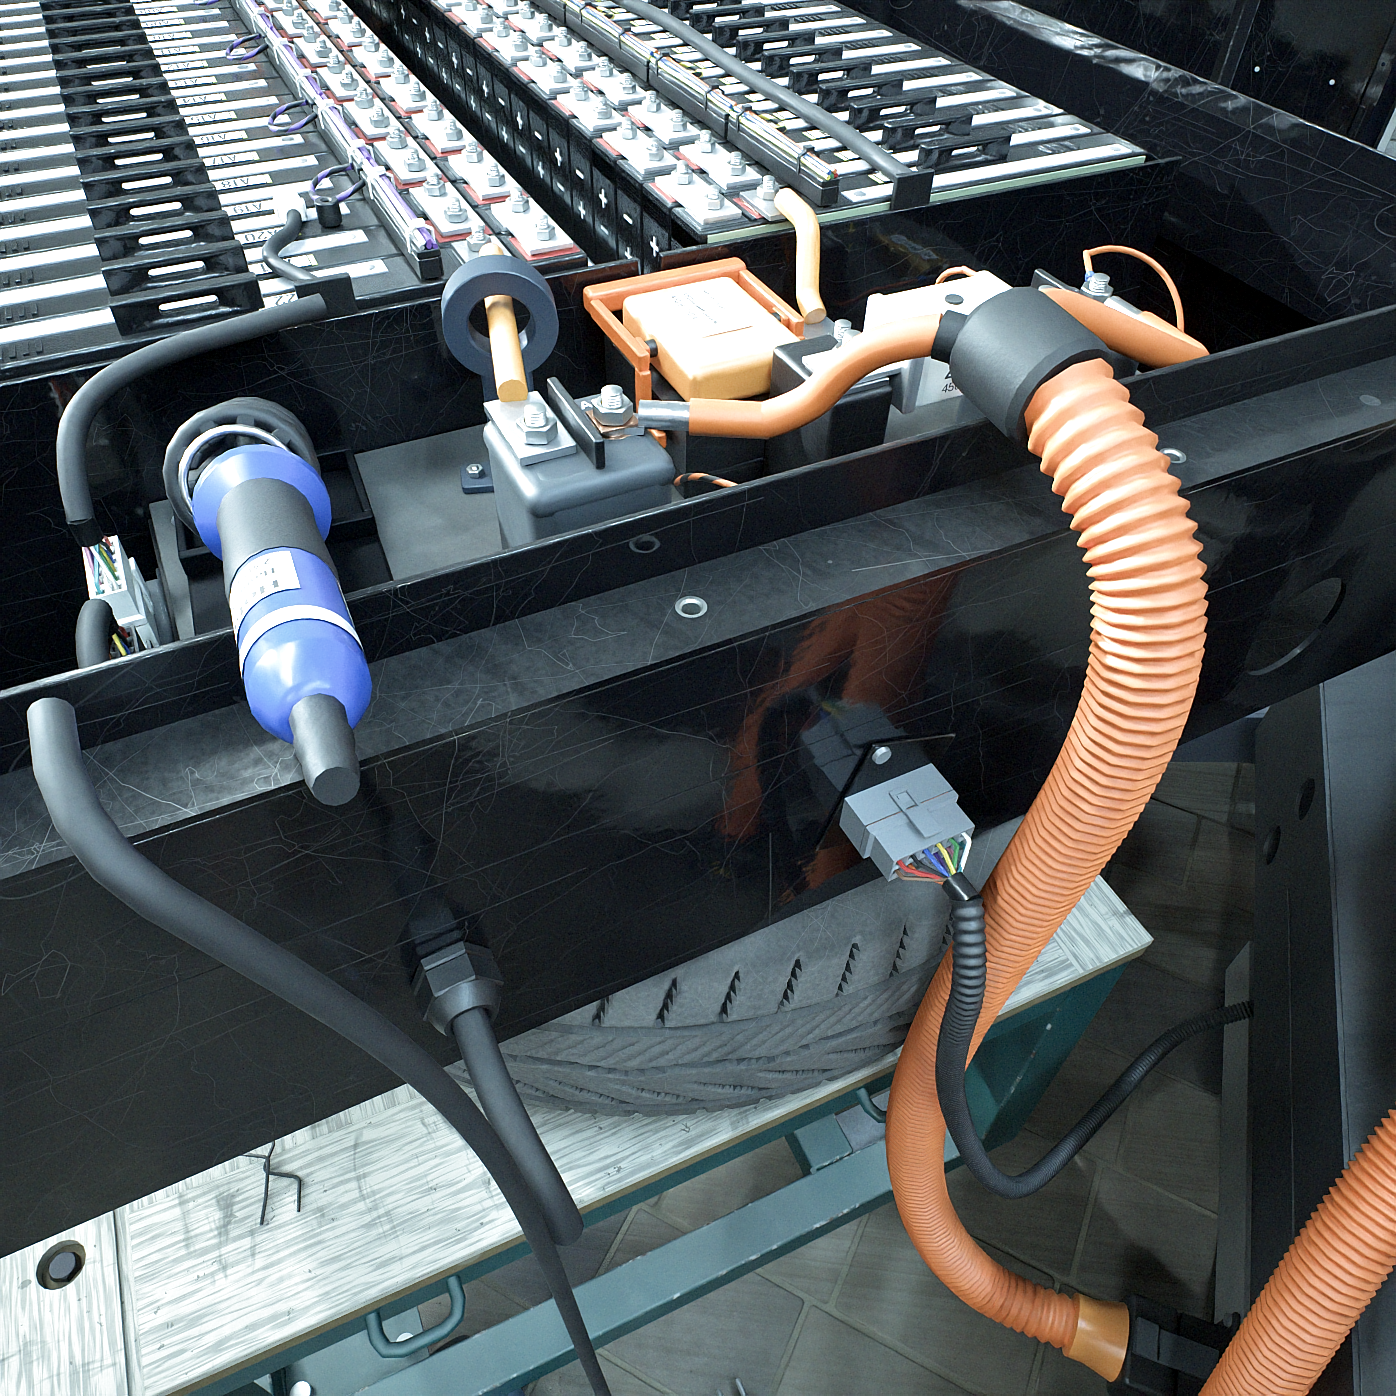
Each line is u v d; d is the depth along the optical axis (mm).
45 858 254
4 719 261
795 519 344
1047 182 593
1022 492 369
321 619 217
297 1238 540
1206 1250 982
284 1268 530
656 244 572
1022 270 628
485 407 397
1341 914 627
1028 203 596
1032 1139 1052
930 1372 909
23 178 547
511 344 412
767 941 465
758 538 342
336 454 483
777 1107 594
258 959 174
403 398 502
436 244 467
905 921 482
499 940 368
